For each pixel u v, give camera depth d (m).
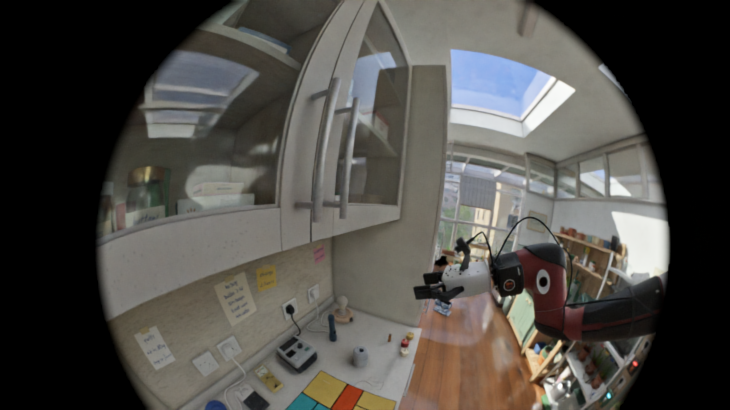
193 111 0.094
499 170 3.313
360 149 0.591
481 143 2.074
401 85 0.556
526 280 0.236
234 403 0.218
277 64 0.102
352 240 0.850
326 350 0.614
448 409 0.849
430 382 1.159
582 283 0.903
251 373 0.376
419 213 0.705
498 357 1.338
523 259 0.244
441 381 1.159
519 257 0.252
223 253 0.109
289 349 0.503
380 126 0.545
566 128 0.661
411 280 0.785
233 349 0.342
